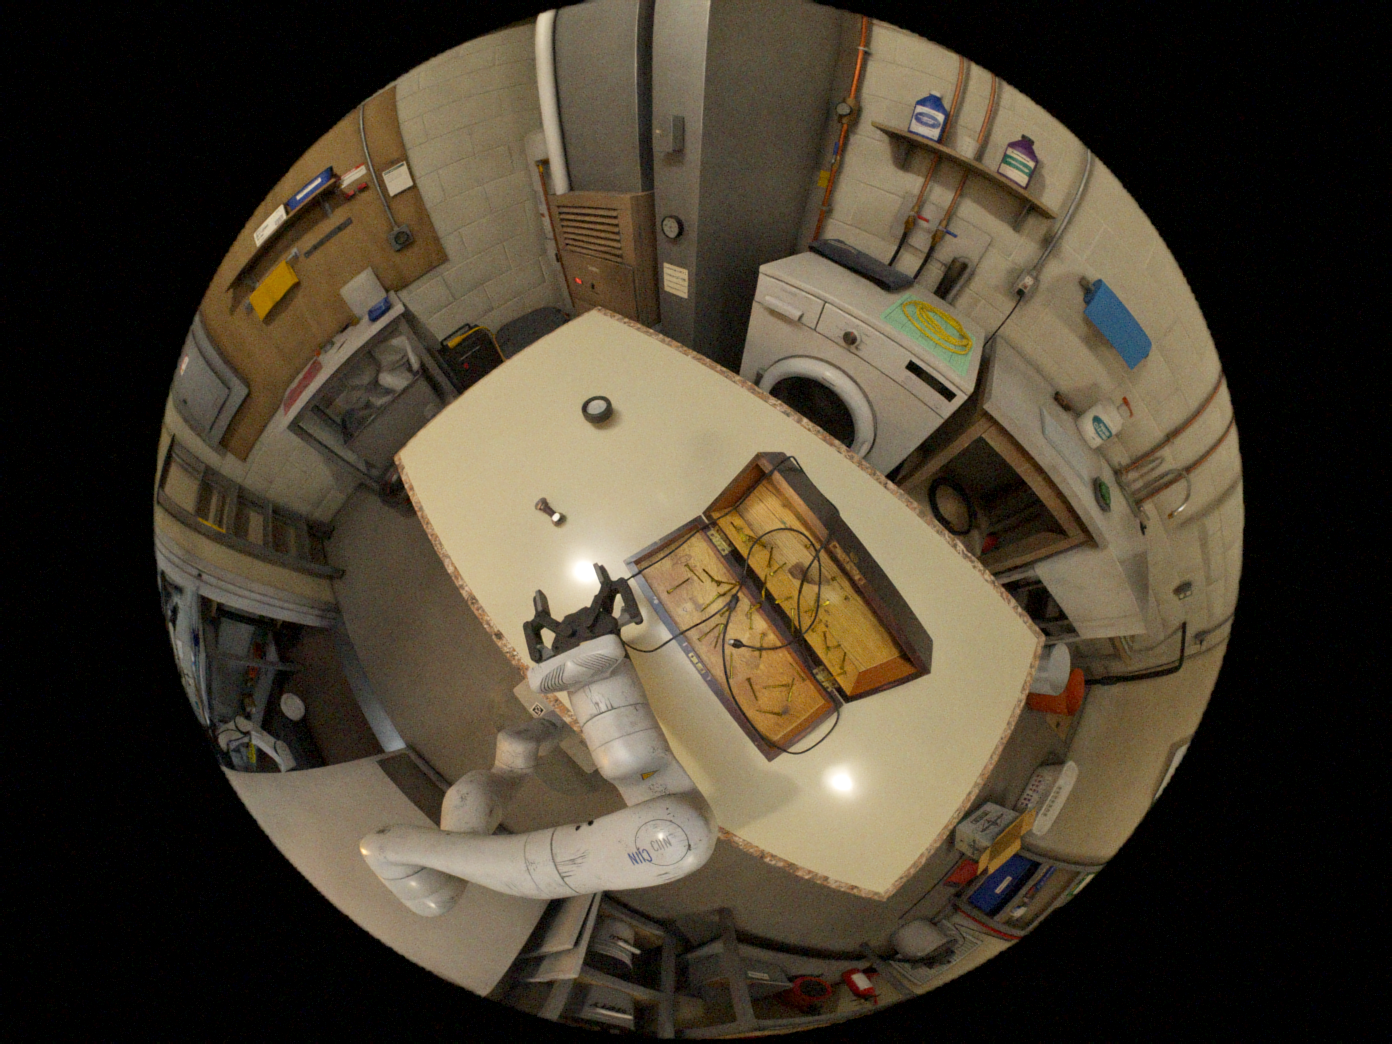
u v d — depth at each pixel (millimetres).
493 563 467
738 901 631
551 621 316
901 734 375
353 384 963
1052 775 591
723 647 415
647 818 145
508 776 376
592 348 678
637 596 461
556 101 295
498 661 1039
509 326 1307
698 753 371
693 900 634
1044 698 829
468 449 556
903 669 319
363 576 1105
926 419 685
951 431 1169
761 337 886
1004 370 597
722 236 701
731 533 451
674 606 439
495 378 640
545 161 650
